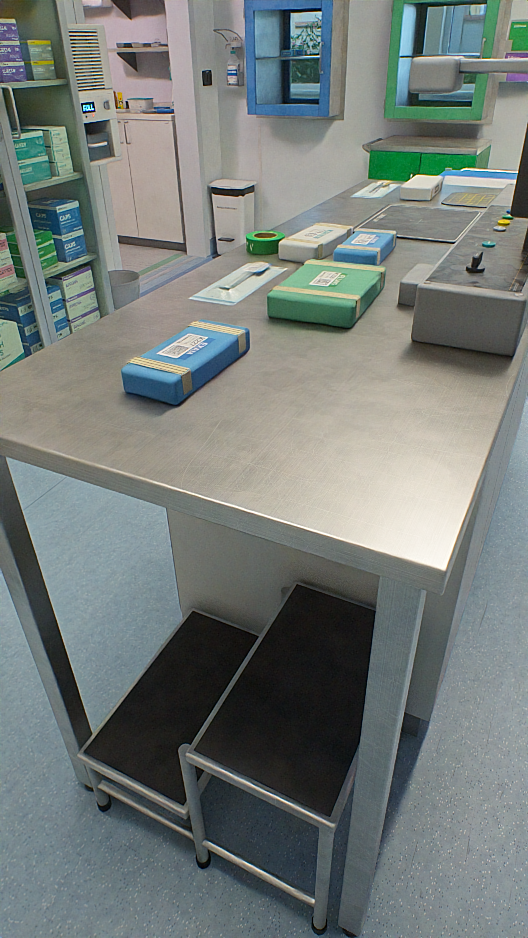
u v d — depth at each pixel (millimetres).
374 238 1248
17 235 2424
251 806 1233
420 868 1135
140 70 4257
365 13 3493
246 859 1066
